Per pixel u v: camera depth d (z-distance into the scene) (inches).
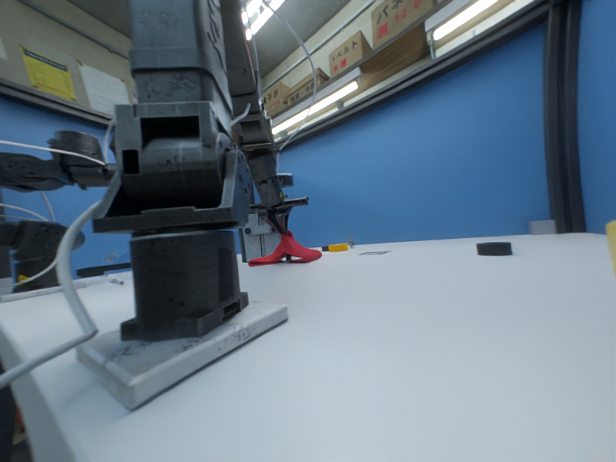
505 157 26.64
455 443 2.56
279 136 87.53
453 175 29.45
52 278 19.90
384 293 8.07
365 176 36.43
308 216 43.86
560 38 23.72
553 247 15.29
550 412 2.94
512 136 26.29
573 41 23.08
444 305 6.41
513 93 26.21
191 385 4.00
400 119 32.89
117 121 5.89
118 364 4.22
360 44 56.38
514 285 7.79
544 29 25.04
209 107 5.99
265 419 3.06
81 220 6.03
